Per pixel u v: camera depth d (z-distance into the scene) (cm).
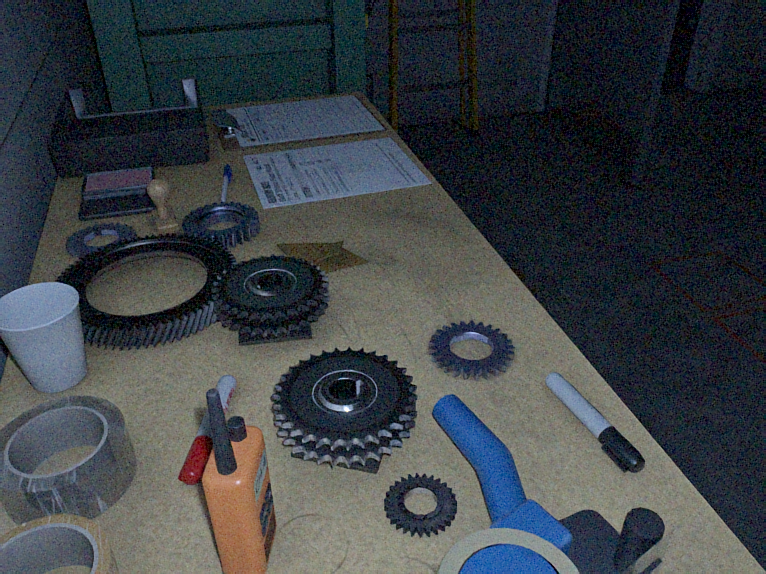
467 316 79.8
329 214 101.8
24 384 70.3
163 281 86.6
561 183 320.7
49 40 139.6
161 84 167.2
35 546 50.5
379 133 129.7
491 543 48.3
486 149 356.4
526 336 76.6
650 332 223.7
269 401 67.9
